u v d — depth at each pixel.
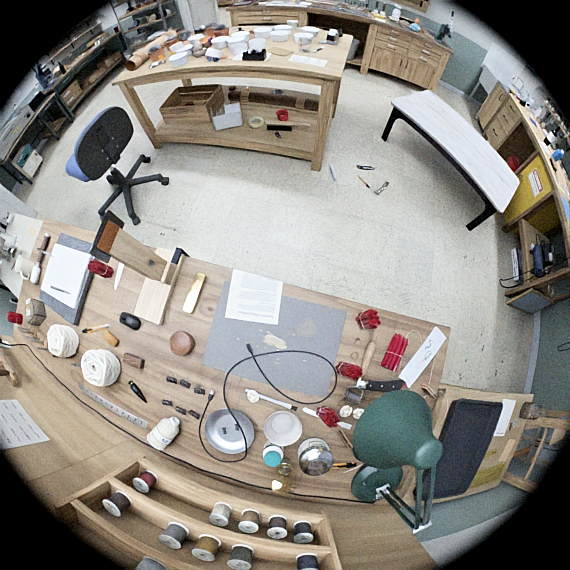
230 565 0.211
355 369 0.577
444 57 1.456
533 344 1.418
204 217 1.751
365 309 0.700
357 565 0.240
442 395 0.620
